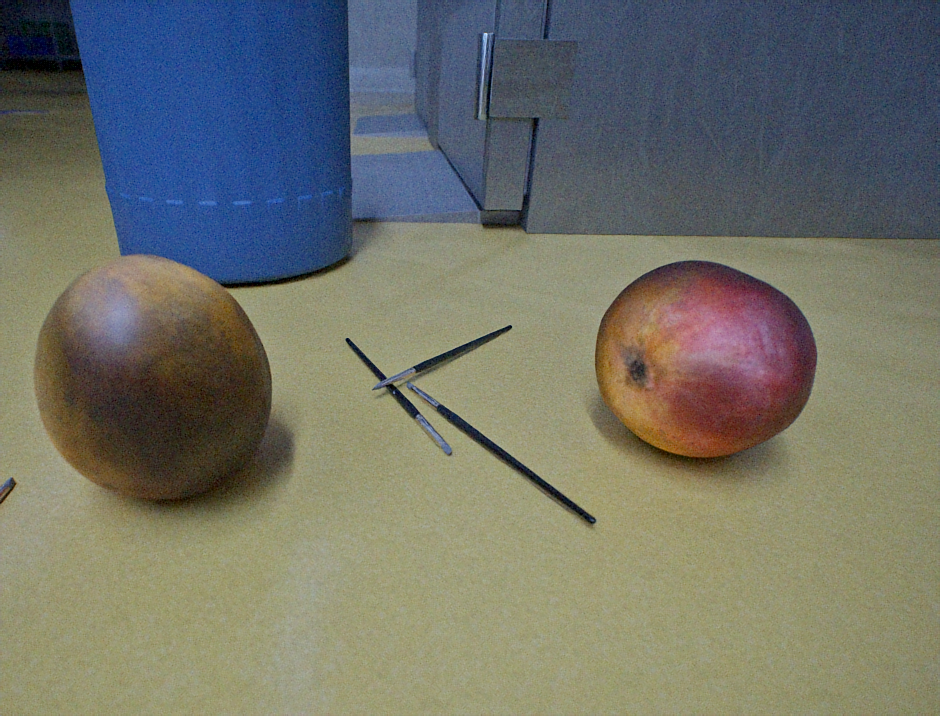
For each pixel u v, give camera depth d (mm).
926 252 856
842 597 291
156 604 278
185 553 306
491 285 684
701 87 810
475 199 1006
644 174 860
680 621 276
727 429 330
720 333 317
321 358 508
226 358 289
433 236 868
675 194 875
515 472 373
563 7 760
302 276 696
